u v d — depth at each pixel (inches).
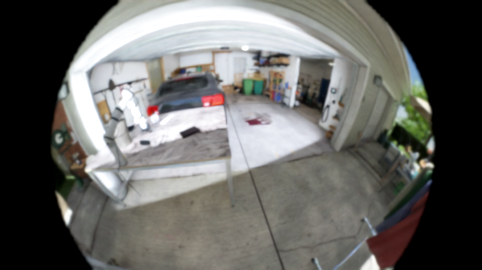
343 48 33.68
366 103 61.19
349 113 69.00
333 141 90.91
